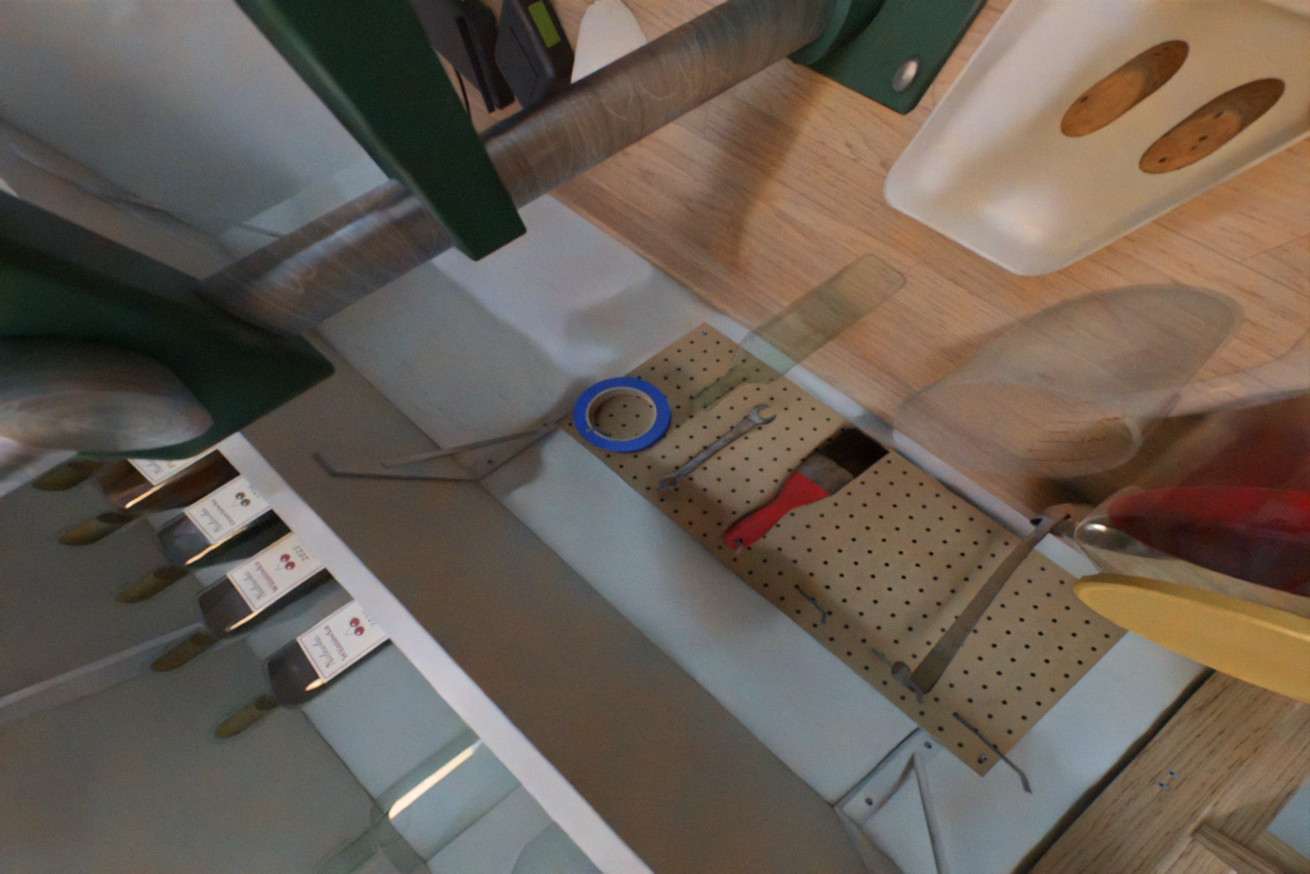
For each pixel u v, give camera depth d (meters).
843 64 0.190
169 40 0.331
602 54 0.261
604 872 0.135
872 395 0.366
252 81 0.379
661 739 0.211
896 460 0.353
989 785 0.299
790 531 0.338
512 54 0.316
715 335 0.392
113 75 0.328
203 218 0.369
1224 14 0.119
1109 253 0.187
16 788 0.202
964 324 0.273
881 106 0.200
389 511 0.216
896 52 0.173
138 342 0.096
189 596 0.339
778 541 0.336
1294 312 0.163
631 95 0.135
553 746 0.152
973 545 0.331
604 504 0.365
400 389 0.403
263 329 0.123
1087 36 0.139
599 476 0.372
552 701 0.175
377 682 0.329
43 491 0.329
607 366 0.403
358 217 0.117
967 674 0.305
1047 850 0.287
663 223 0.421
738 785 0.226
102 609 0.289
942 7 0.153
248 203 0.456
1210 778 0.262
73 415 0.081
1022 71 0.157
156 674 0.279
